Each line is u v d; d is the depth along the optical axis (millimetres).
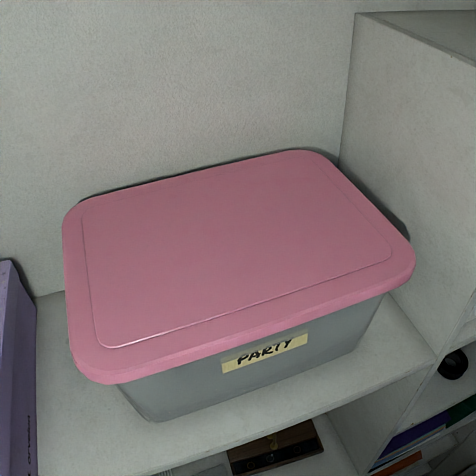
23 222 587
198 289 435
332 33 575
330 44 585
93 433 507
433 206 521
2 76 450
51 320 647
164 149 602
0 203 553
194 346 385
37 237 613
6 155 514
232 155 653
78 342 387
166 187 577
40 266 649
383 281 440
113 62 494
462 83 416
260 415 529
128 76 513
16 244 605
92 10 444
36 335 624
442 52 430
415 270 594
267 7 518
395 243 483
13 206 564
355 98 629
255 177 587
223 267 458
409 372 574
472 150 430
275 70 583
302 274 448
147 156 599
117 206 544
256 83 587
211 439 505
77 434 505
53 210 595
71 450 489
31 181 552
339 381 563
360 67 592
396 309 654
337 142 713
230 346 397
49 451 486
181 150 614
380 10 574
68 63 473
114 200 558
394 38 500
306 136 681
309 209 531
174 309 415
